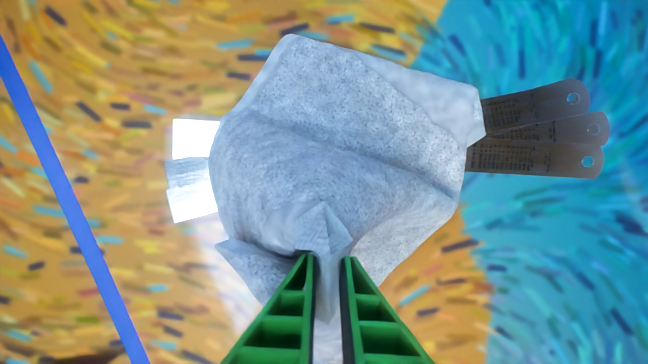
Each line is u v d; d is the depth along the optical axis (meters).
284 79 0.295
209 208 0.299
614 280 0.308
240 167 0.212
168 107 0.303
